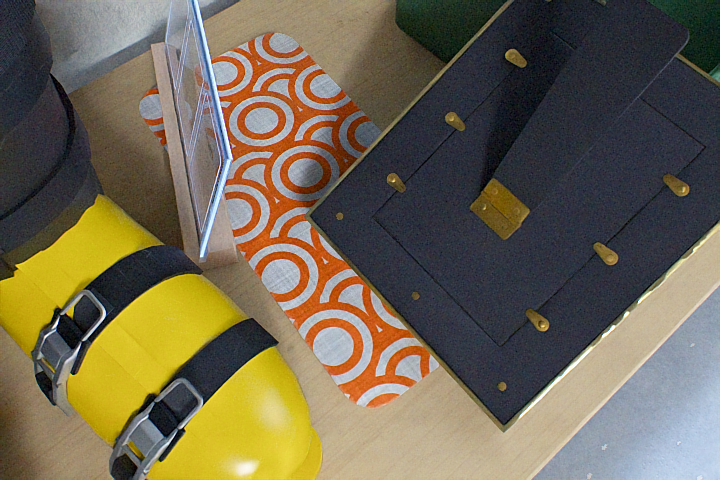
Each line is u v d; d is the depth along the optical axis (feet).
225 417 1.164
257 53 1.939
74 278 1.111
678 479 2.009
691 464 2.032
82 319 1.099
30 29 0.791
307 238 1.621
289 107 1.835
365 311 1.524
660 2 2.066
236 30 2.000
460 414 1.416
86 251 1.125
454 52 1.862
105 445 1.373
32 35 0.796
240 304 1.540
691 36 1.990
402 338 1.492
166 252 1.222
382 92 1.881
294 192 1.690
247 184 1.701
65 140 0.999
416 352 1.475
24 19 0.722
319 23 2.021
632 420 2.099
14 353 1.472
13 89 0.771
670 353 2.215
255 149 1.759
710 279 1.590
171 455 1.148
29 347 1.150
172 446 1.114
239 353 1.200
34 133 0.888
